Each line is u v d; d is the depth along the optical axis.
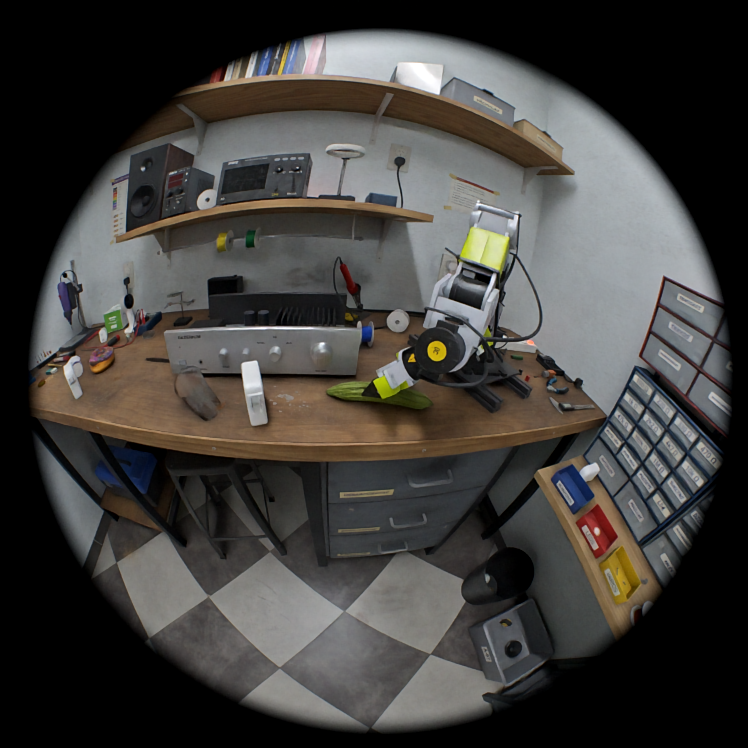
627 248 0.412
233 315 0.639
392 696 0.350
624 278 0.462
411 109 0.431
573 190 0.548
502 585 0.798
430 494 0.597
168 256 0.623
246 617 0.566
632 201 0.314
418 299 0.959
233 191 0.424
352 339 0.484
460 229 0.817
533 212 0.783
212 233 0.648
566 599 0.488
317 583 0.816
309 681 0.374
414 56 0.306
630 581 0.187
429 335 0.305
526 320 1.004
